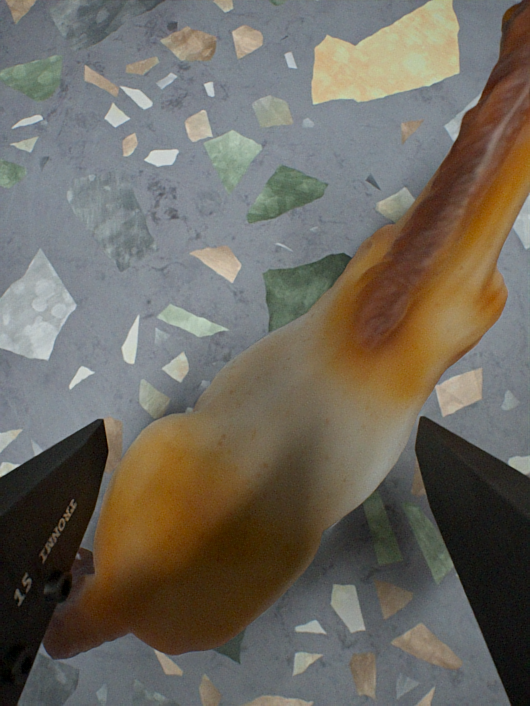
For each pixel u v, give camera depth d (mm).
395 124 254
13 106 273
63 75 274
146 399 237
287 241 246
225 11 274
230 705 209
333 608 214
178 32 274
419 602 212
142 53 273
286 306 240
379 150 252
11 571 85
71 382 241
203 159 258
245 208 251
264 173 254
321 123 257
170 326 242
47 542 95
